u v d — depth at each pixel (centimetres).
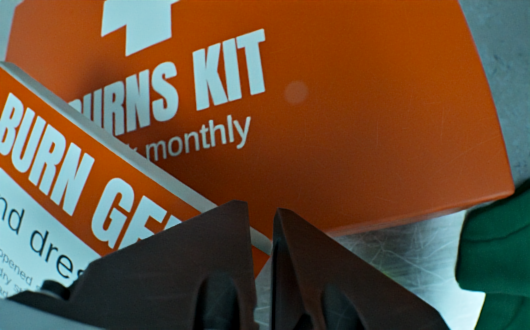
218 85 17.6
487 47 22.4
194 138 17.7
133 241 11.8
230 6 18.3
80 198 12.1
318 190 15.2
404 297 8.0
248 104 17.0
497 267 19.3
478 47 22.7
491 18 22.5
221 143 17.1
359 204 14.5
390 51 15.1
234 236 9.3
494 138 13.0
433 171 13.7
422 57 14.5
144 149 18.6
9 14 36.5
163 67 19.0
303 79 16.2
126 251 7.5
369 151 14.7
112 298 5.9
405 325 6.9
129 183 11.7
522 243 18.6
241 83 17.3
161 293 6.5
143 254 7.5
